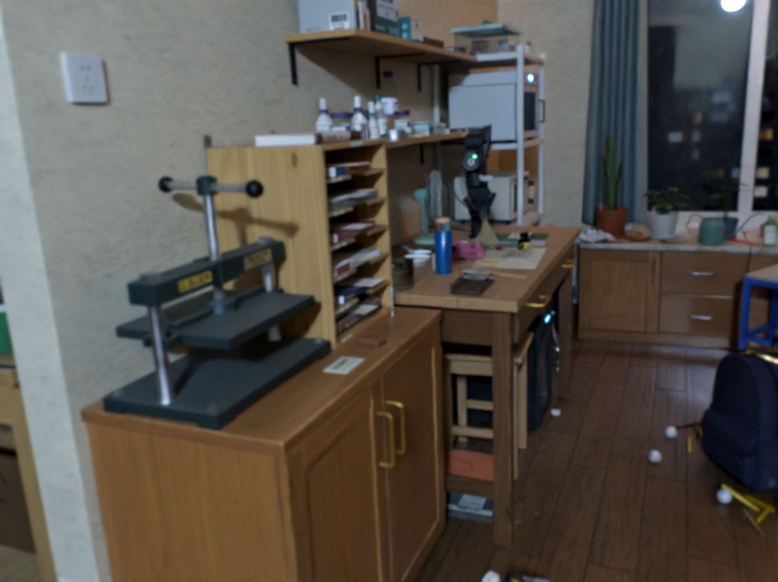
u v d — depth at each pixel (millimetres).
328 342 1490
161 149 1426
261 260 1406
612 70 3619
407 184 2726
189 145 1507
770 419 2085
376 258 1706
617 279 3518
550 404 2884
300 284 1515
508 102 2848
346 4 1794
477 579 1816
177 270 1221
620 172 3521
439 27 2977
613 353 3453
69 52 1201
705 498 2142
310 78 1977
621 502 2142
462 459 2149
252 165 1490
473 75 2879
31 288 1200
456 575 1836
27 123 1132
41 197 1164
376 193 1712
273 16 1784
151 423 1191
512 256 2281
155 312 1156
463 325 1844
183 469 1199
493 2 3773
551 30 3792
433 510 1850
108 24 1278
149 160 1396
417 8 2725
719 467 2322
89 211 1260
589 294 3586
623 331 3614
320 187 1436
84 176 1246
